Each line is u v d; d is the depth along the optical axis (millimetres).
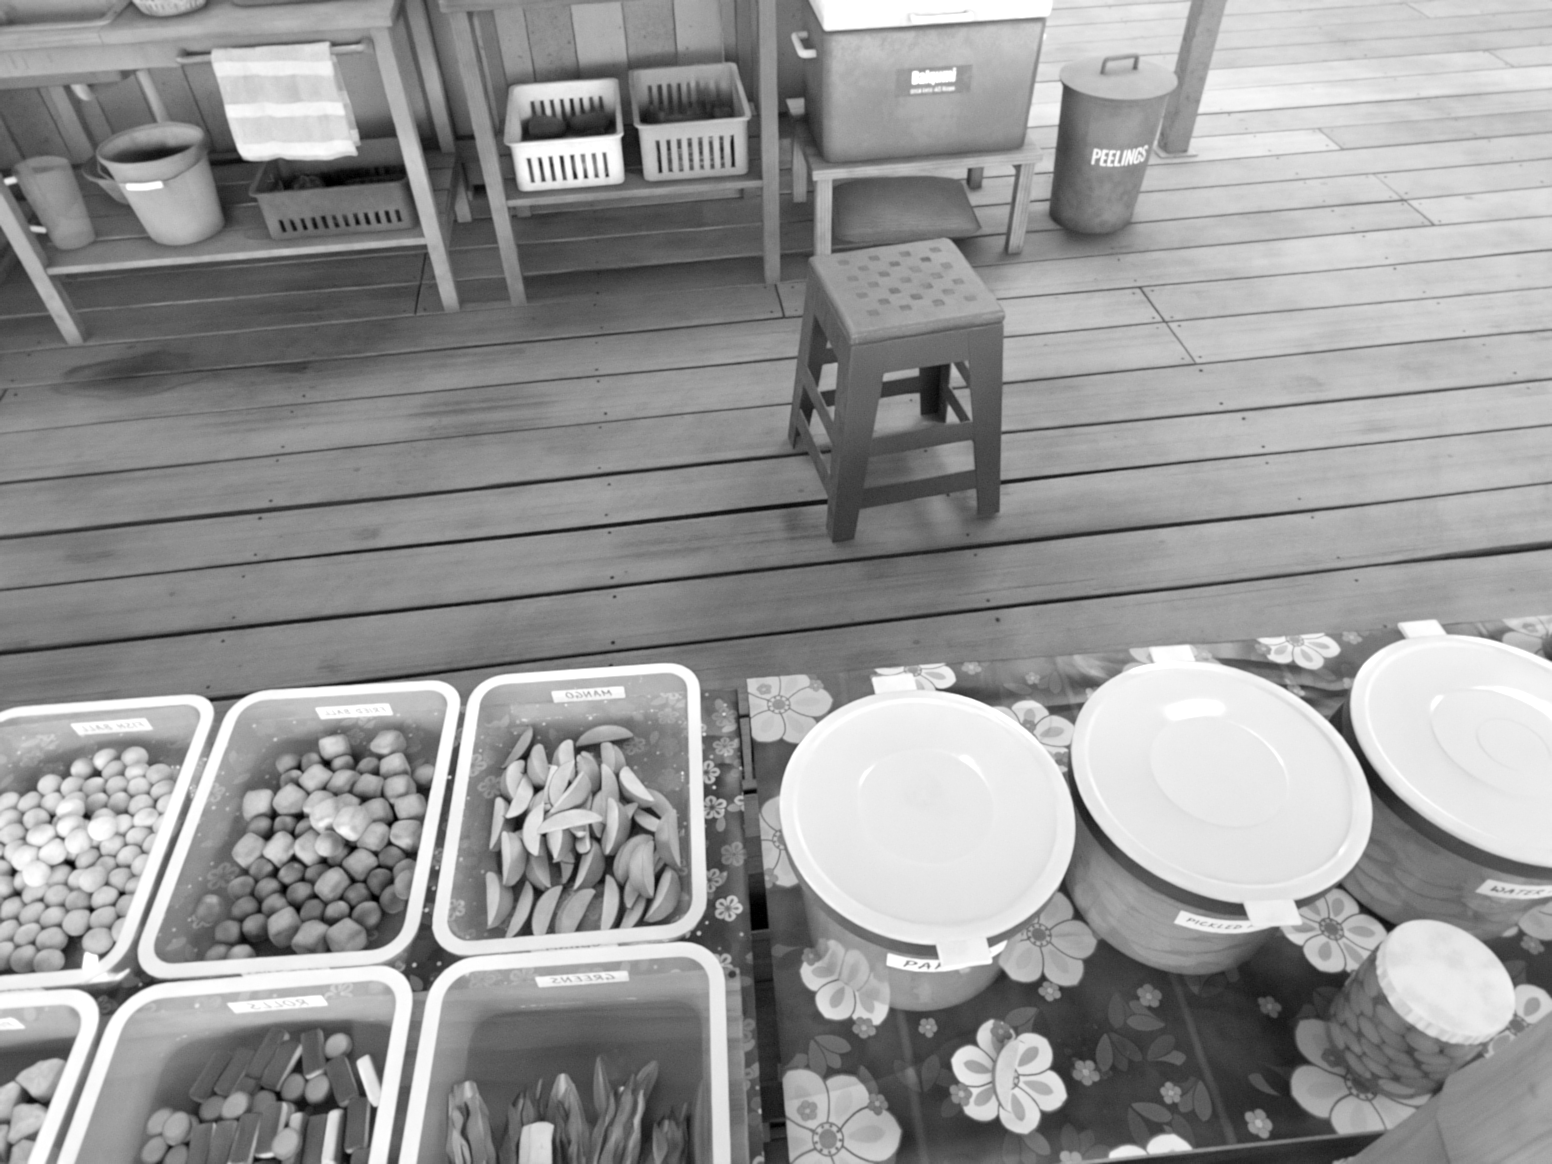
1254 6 4579
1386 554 2203
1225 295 2929
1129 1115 1015
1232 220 3230
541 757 1310
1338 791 1027
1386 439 2474
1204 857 980
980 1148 996
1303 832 996
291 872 1189
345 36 2416
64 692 2000
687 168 2786
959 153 2892
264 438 2542
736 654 2042
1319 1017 1077
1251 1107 1018
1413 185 3375
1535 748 1057
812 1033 1074
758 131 3015
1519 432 2480
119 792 1276
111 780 1278
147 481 2437
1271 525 2271
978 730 1085
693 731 1266
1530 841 986
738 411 2587
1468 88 3912
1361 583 2147
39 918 1163
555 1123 964
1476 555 2221
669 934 1086
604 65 3214
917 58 2692
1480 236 3135
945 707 1106
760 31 2531
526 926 1163
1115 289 2972
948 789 1034
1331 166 3479
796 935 1148
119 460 2491
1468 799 1019
